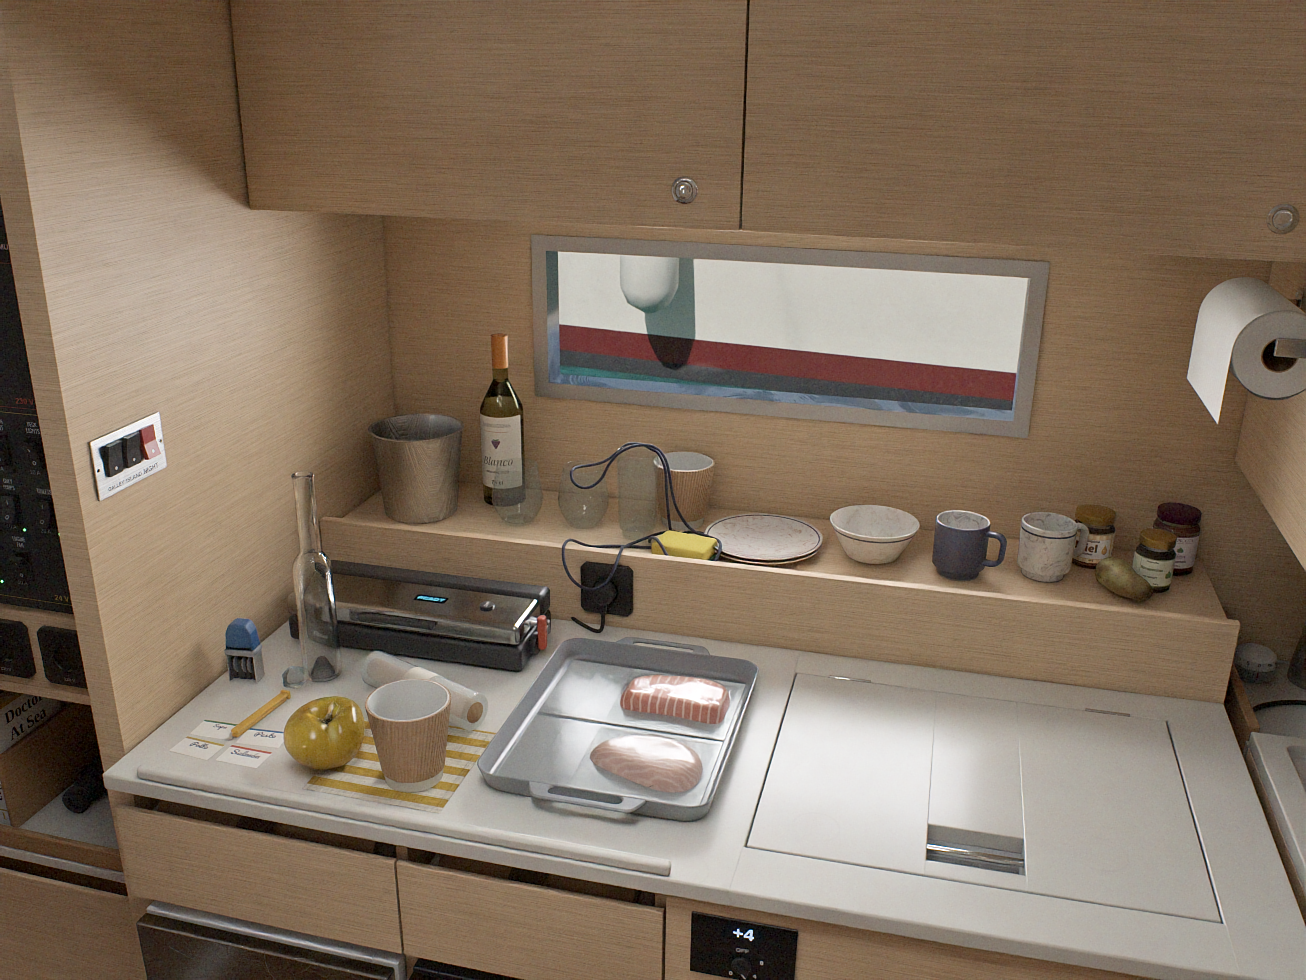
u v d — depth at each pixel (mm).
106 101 1346
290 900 1456
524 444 2118
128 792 1450
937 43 1348
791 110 1414
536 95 1485
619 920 1333
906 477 1961
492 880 1363
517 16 1457
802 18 1375
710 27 1405
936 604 1704
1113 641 1656
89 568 1405
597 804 1362
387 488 1962
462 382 2107
